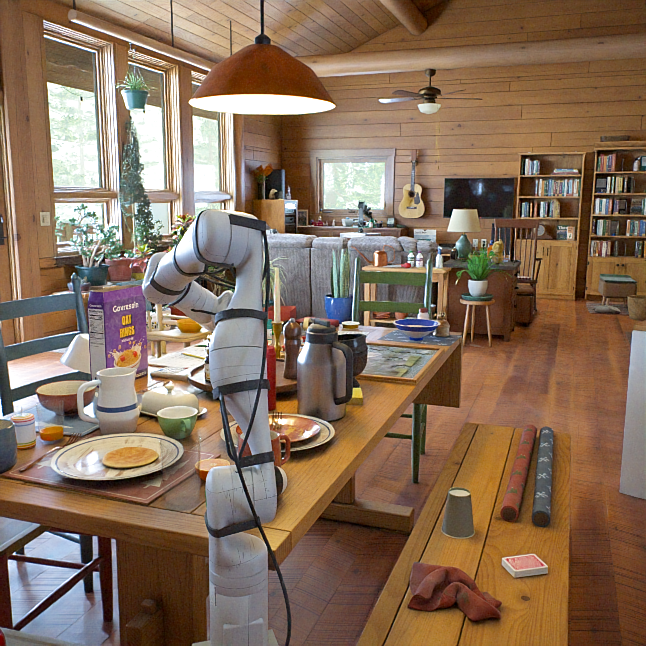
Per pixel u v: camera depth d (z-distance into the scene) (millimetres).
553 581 1599
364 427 1733
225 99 2195
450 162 9859
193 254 1152
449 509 1809
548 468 2158
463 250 6978
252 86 1862
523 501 2021
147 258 6468
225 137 9127
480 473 2225
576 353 6075
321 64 8610
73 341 2486
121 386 1637
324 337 1755
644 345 3026
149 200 7262
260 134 9960
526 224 8388
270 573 2475
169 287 1351
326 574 2471
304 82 1923
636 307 7772
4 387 2443
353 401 1920
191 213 8243
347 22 8975
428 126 9883
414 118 9932
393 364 2348
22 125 5651
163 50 6414
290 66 1922
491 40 9421
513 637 1394
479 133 9664
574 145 9279
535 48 7759
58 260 6132
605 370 5473
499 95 9497
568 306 8771
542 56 7770
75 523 1259
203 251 1120
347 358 1715
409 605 1482
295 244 7028
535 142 9438
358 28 9332
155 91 8817
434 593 1531
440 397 3062
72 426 1710
